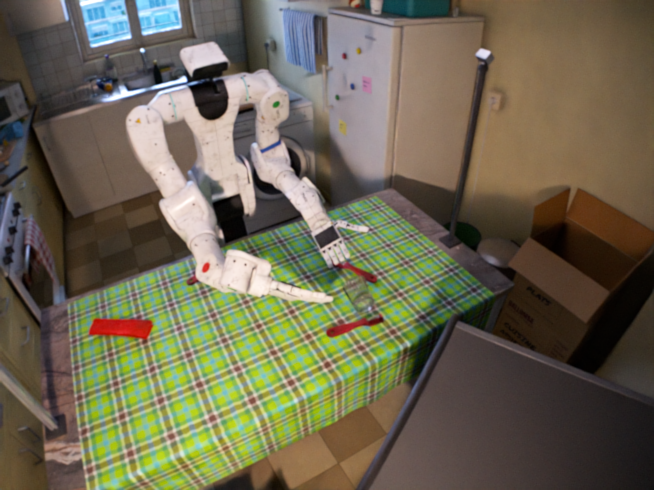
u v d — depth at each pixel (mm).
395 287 1254
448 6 1684
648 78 1253
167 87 2771
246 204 1513
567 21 1441
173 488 898
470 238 2383
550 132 1733
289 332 1119
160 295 1229
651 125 1312
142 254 2621
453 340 686
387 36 1589
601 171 1576
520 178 1986
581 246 1704
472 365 645
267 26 2934
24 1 2096
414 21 1573
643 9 1161
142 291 1243
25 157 2200
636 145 1396
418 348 1122
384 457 528
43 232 2161
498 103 1884
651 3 1129
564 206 1681
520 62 1725
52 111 2542
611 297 1432
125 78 2990
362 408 1771
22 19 2150
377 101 1822
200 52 1084
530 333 1786
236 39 3380
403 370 1159
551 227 1690
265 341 1095
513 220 2127
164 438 867
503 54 1787
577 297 1418
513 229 2149
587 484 477
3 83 2343
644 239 1435
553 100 1656
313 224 1295
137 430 878
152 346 1075
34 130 2641
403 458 528
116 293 1234
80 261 2567
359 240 1437
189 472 890
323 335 1111
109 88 2745
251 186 1472
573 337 1566
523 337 1836
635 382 1397
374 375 1070
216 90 1232
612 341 1788
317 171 3078
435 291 1238
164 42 3178
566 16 1435
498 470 506
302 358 1051
